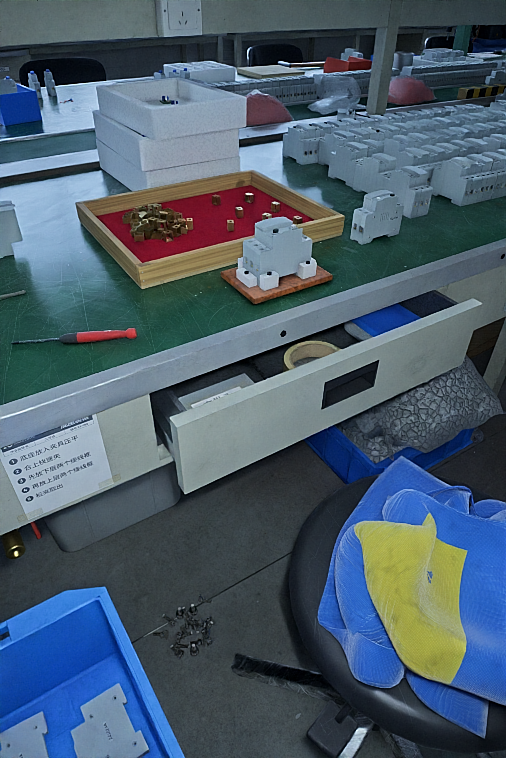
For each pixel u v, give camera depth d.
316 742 0.565
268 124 1.365
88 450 0.573
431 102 1.640
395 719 0.486
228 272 0.674
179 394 0.730
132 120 0.854
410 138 1.012
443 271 0.723
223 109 0.847
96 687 0.581
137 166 0.865
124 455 0.611
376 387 0.708
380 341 0.661
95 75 2.170
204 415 0.549
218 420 0.565
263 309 0.625
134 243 0.753
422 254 0.751
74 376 0.520
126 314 0.613
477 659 0.420
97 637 0.570
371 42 5.026
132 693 0.577
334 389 0.689
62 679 0.578
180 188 0.888
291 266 0.655
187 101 0.993
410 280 0.692
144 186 0.885
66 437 0.546
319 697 0.902
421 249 0.764
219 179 0.919
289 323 0.609
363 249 0.761
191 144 0.869
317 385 0.629
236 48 3.699
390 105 1.588
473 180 0.886
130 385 0.530
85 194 0.932
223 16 1.045
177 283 0.673
